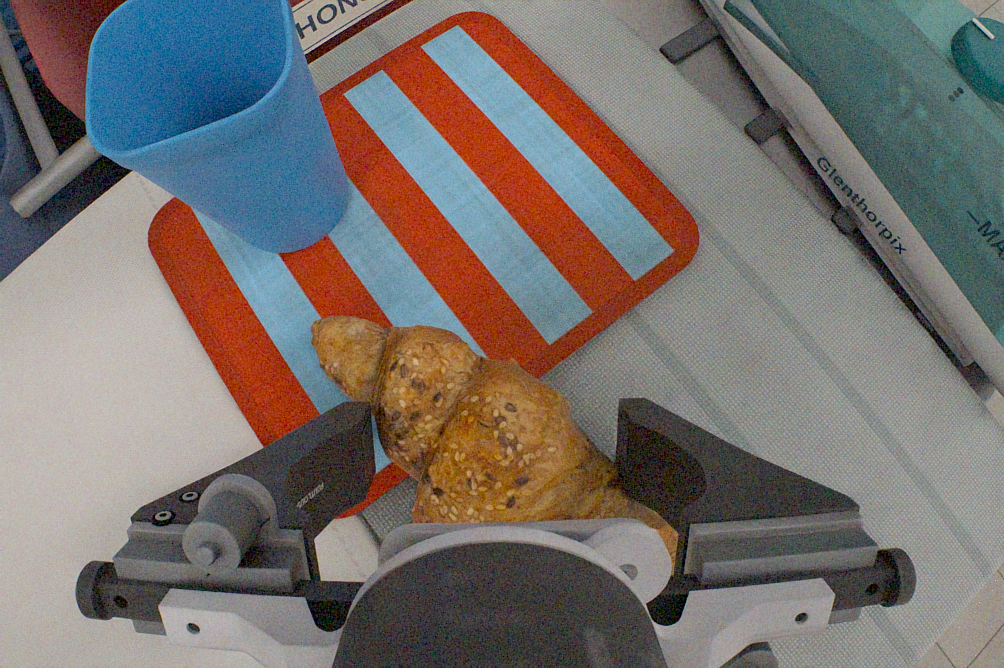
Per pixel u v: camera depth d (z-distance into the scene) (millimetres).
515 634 74
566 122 257
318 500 167
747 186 254
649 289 238
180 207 252
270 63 203
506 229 245
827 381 233
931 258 235
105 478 228
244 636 108
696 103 265
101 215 254
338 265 243
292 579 115
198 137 148
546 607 80
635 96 266
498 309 238
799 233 248
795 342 237
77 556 221
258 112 149
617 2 304
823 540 121
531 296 238
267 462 155
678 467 166
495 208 248
